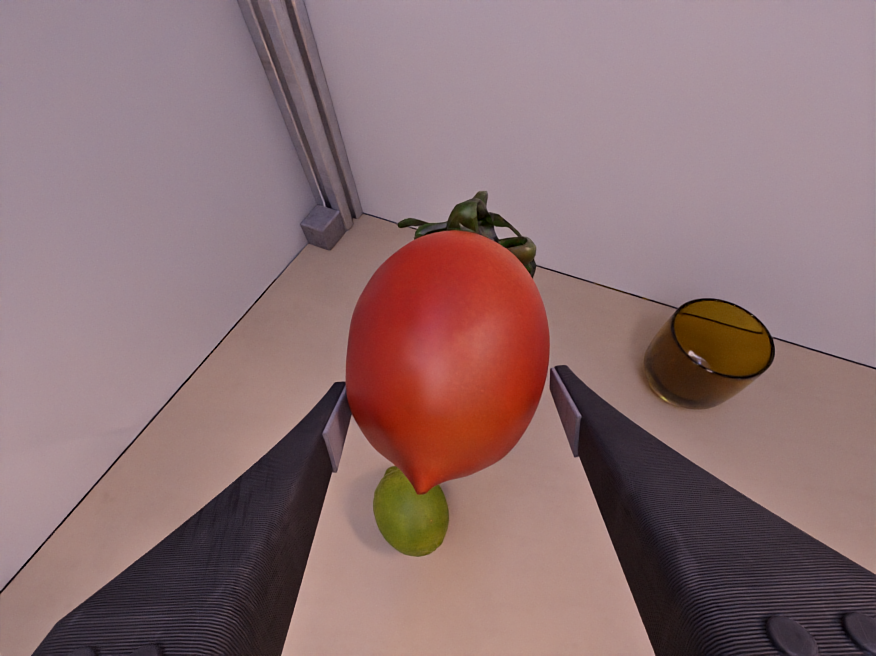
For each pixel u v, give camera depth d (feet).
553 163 1.230
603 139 1.108
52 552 1.139
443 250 0.321
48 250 0.934
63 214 0.936
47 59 0.824
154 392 1.317
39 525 1.127
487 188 1.418
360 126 1.455
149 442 1.301
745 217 1.101
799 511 1.081
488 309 0.292
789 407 1.236
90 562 1.119
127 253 1.094
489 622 0.991
